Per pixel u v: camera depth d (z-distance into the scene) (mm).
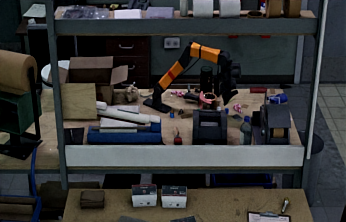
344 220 2979
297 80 5848
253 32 2725
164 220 2797
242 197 2944
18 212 2825
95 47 5547
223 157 2988
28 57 2834
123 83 5150
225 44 5707
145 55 5040
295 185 3129
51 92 3711
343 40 5688
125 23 2709
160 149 2970
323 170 4624
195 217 2815
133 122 3178
